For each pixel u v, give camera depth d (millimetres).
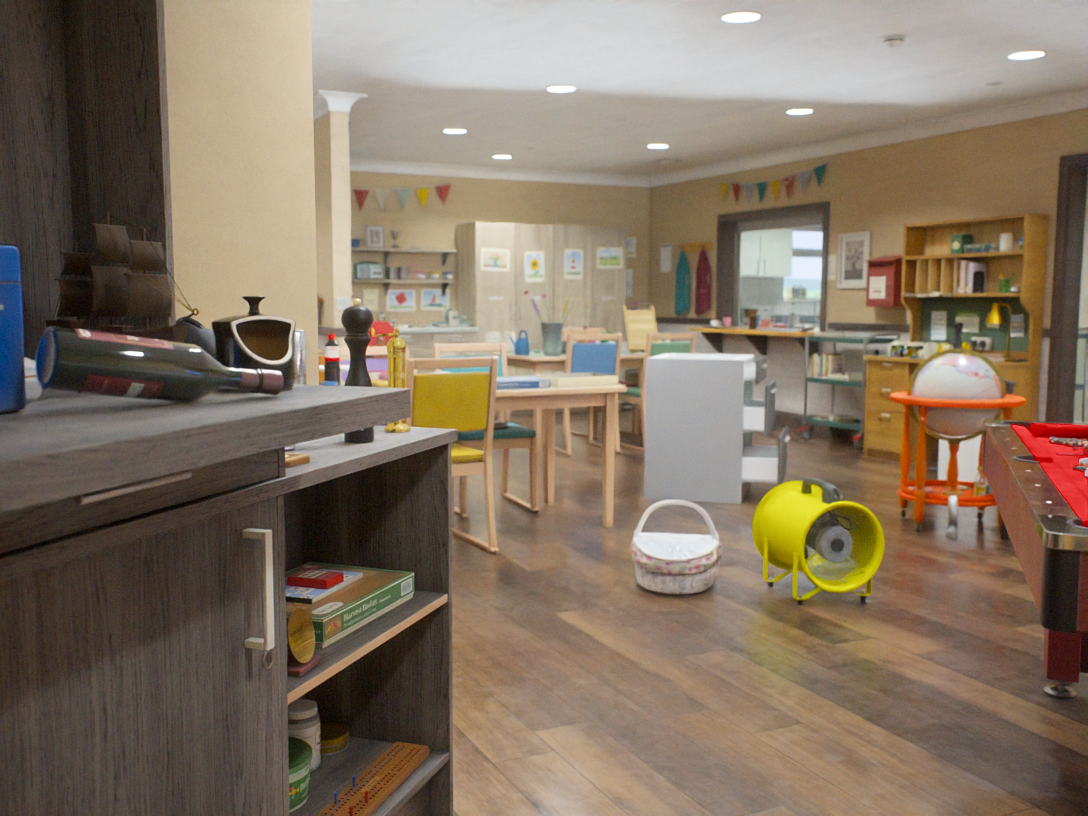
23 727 1203
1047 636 3179
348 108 6946
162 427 1102
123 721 1355
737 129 8282
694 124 8043
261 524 1625
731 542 5160
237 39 2180
